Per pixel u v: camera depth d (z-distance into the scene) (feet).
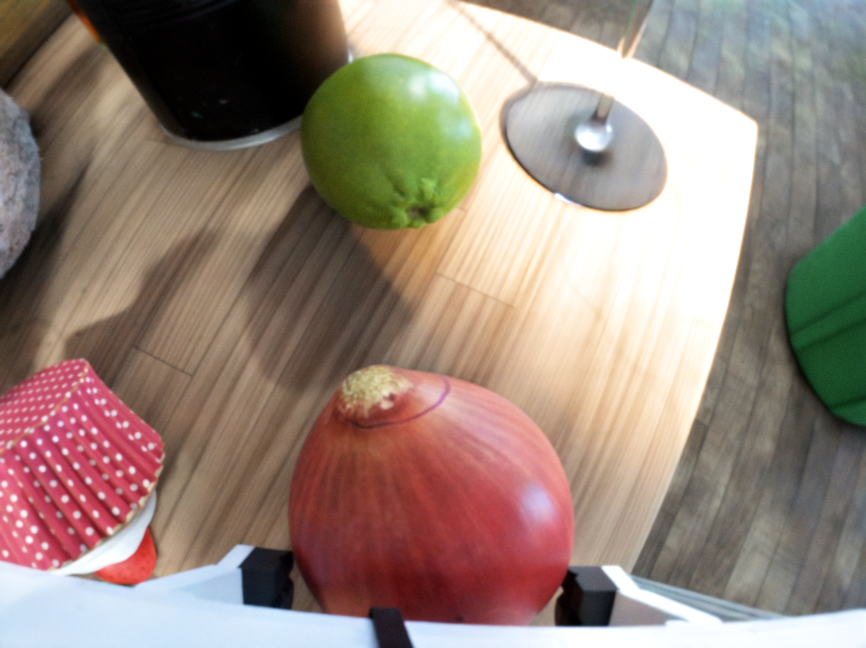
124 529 0.453
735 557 2.806
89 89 0.712
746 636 0.189
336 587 0.324
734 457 2.889
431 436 0.295
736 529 2.829
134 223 0.639
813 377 2.689
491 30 0.586
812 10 2.971
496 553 0.287
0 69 0.734
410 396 0.302
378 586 0.302
